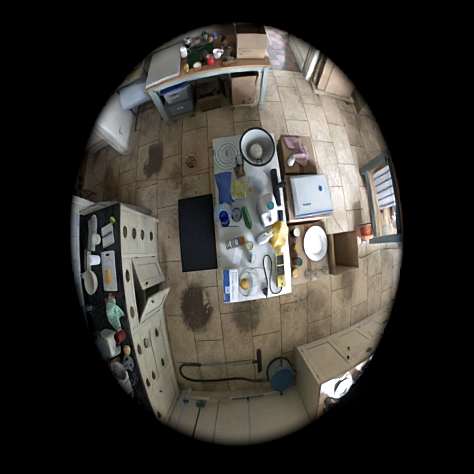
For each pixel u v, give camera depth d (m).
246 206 1.352
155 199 2.128
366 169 1.916
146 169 2.159
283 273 1.272
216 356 1.989
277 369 1.712
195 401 1.754
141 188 2.143
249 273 1.320
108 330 1.092
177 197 2.123
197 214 2.099
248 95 1.965
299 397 1.592
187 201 2.108
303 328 1.993
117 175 2.169
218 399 1.707
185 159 2.154
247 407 1.624
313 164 1.376
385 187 1.491
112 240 1.175
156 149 2.176
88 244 1.139
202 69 1.413
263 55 1.372
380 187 1.596
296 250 1.371
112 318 1.129
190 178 2.136
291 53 2.279
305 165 1.372
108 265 1.159
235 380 1.961
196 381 1.928
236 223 1.345
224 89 2.039
